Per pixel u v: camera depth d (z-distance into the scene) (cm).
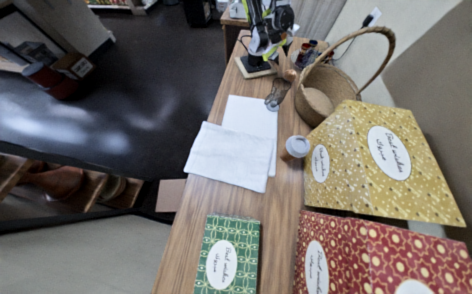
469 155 23.1
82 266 40.5
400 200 20.4
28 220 49.1
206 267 27.2
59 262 39.3
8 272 31.1
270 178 45.5
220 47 230.3
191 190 43.5
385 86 43.3
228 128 51.3
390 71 42.1
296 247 36.9
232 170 45.7
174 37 245.6
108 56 220.5
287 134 53.0
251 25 53.4
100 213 80.5
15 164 45.9
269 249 36.7
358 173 23.7
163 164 138.1
